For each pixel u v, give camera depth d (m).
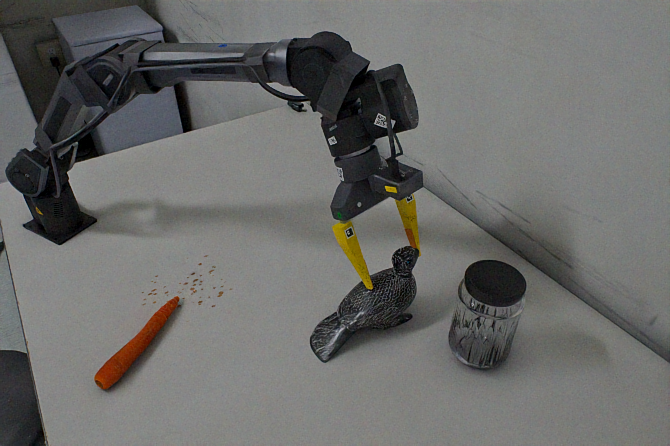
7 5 2.125
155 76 0.649
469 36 0.812
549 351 0.699
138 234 0.901
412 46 0.934
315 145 1.145
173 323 0.741
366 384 0.660
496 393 0.649
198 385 0.660
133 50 0.646
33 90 2.341
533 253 0.855
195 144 1.151
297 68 0.579
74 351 0.703
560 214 0.780
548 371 0.674
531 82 0.743
